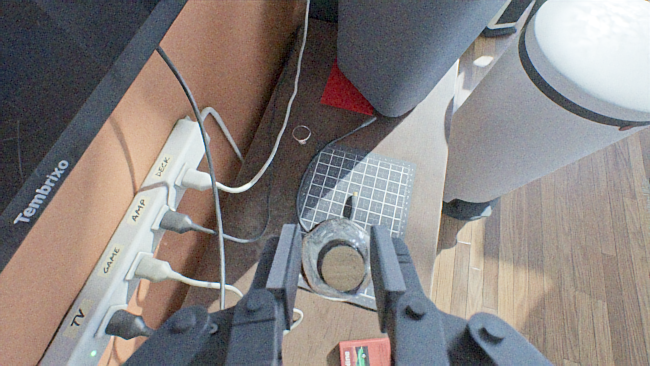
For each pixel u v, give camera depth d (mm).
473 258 1064
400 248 107
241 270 487
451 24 356
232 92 503
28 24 136
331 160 568
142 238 315
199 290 474
